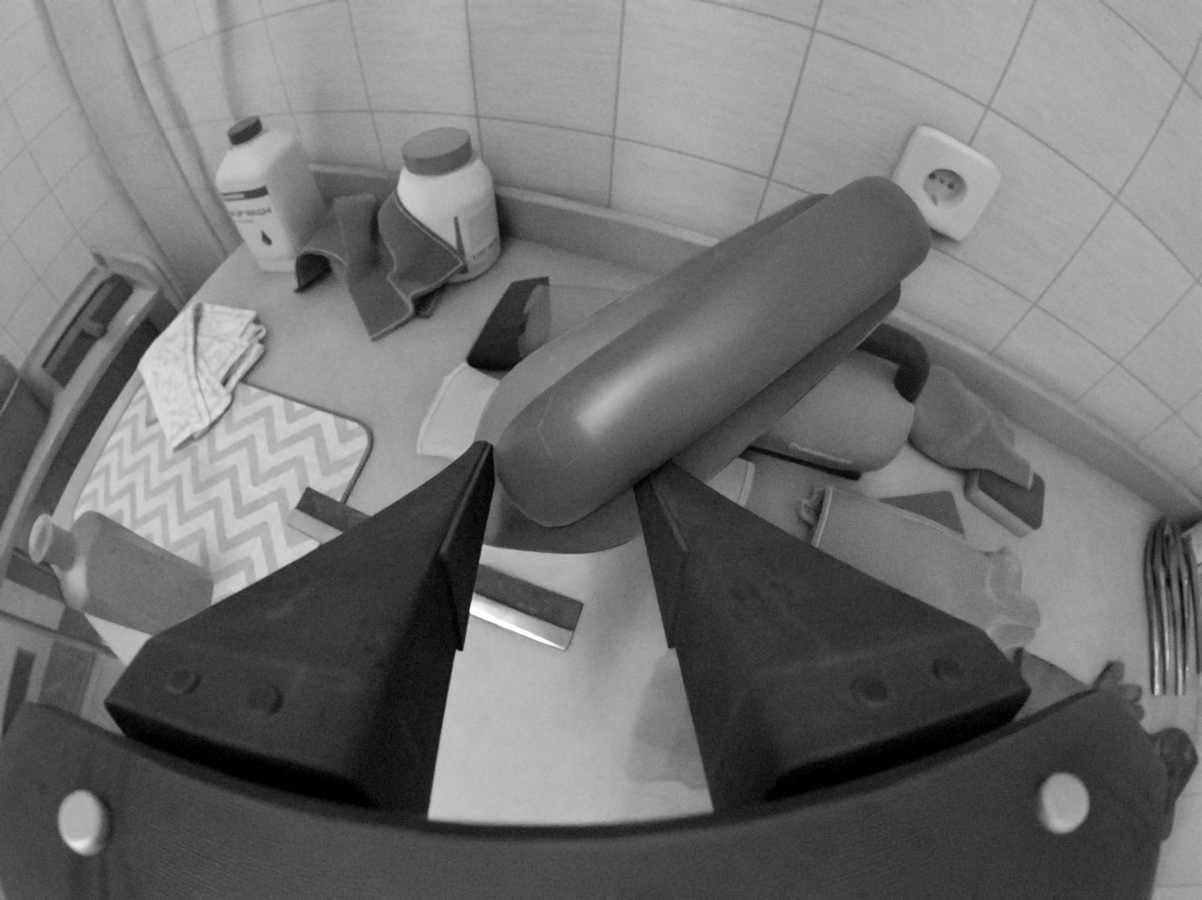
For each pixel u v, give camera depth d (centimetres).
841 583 6.3
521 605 34.1
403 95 41.8
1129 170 19.1
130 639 29.4
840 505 35.4
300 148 41.7
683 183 42.7
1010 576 35.1
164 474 37.0
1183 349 25.9
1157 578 33.3
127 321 61.4
